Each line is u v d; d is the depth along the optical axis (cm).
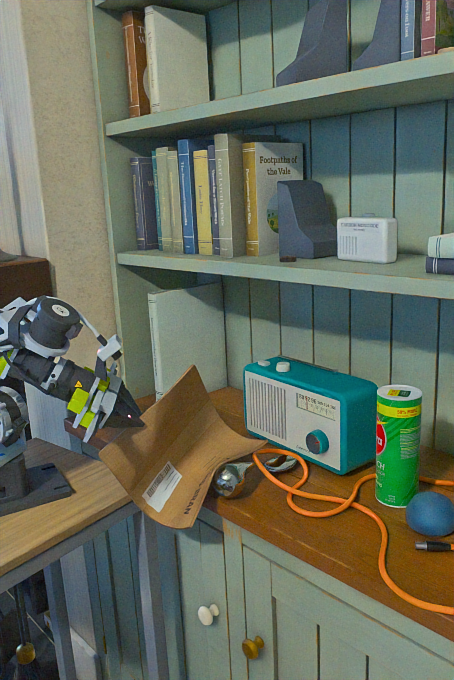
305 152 118.7
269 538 88.4
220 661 107.8
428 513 82.5
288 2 114.4
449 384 105.5
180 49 125.4
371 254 96.1
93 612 147.3
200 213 119.9
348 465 99.3
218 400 141.2
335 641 85.2
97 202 132.8
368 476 99.6
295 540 84.3
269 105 93.5
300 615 89.8
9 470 94.2
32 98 119.4
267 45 120.4
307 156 118.6
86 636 154.4
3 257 122.7
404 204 105.0
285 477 102.4
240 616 100.2
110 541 133.6
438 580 74.0
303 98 88.4
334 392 98.2
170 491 101.3
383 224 93.1
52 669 162.9
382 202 108.1
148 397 145.7
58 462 110.8
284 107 96.2
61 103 123.7
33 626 182.1
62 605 130.1
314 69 90.3
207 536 102.7
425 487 96.6
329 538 84.1
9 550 83.6
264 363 113.9
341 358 122.5
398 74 76.5
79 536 90.9
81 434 128.9
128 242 136.8
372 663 80.5
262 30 120.5
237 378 148.2
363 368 118.8
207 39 132.5
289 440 109.2
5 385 204.8
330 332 123.3
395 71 76.7
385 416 88.5
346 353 121.3
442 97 92.8
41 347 84.5
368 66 89.8
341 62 91.0
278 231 110.0
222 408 136.0
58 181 125.8
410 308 108.3
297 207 107.1
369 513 88.8
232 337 146.5
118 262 135.2
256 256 113.7
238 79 128.0
